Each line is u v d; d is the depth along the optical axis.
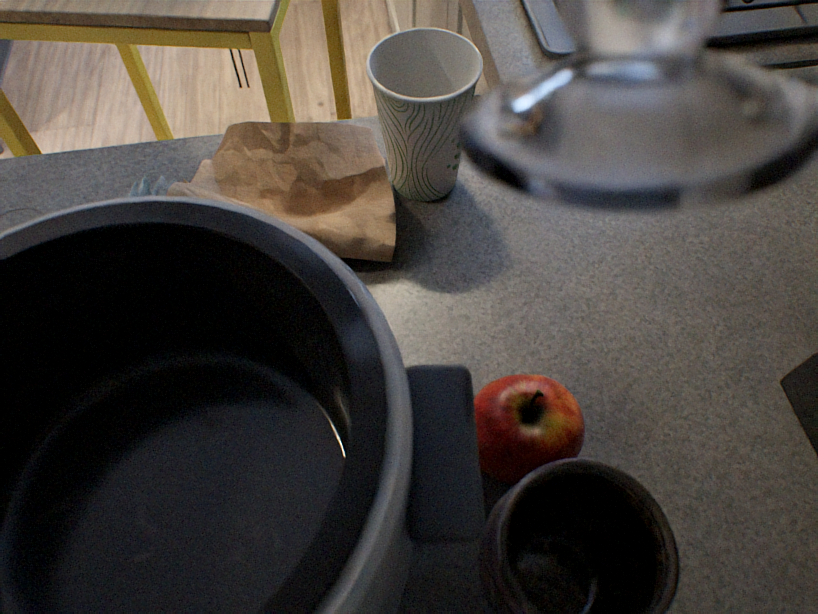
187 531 0.336
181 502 0.345
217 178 0.529
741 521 0.388
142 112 1.962
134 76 1.225
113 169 0.555
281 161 0.503
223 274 0.332
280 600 0.216
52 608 0.317
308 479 0.350
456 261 0.496
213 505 0.343
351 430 0.249
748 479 0.402
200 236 0.312
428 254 0.500
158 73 2.061
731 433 0.418
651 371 0.443
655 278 0.485
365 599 0.231
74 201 0.536
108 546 0.333
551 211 0.522
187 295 0.352
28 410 0.352
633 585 0.337
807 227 0.509
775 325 0.461
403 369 0.271
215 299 0.353
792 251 0.497
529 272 0.490
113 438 0.365
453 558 0.379
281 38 2.151
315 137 0.504
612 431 0.420
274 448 0.360
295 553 0.330
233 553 0.330
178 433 0.366
